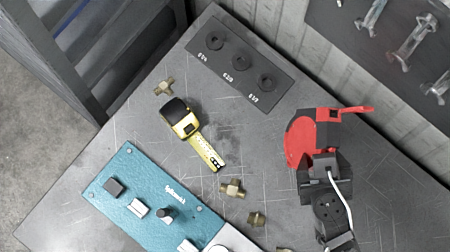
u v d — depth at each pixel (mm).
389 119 2191
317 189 1941
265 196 2253
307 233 2239
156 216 2232
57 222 2245
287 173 2261
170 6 2645
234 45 2294
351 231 1843
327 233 1828
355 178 2258
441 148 2078
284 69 2297
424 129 2052
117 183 2206
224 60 2289
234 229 2206
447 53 1525
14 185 3140
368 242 2236
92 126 3169
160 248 2220
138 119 2281
